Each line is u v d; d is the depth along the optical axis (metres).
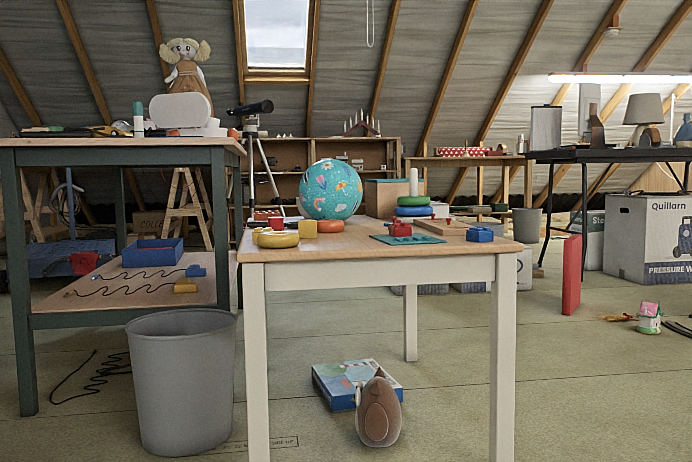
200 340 1.289
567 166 6.532
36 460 1.316
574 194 7.276
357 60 4.887
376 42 4.734
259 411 1.095
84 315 1.554
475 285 2.996
